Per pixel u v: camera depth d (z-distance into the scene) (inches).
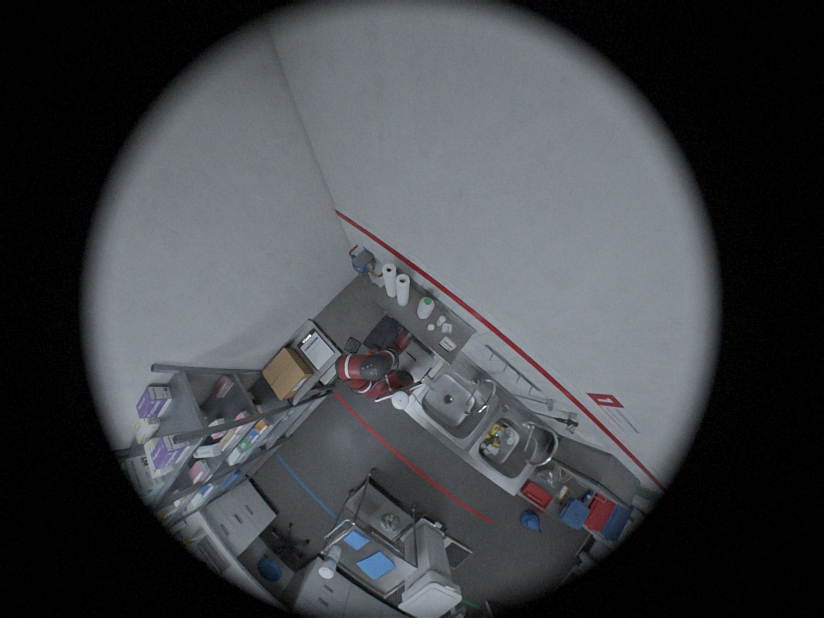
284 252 33.41
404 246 29.22
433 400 58.01
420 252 27.16
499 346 30.55
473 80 6.57
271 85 12.54
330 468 68.49
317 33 7.10
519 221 12.31
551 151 7.13
